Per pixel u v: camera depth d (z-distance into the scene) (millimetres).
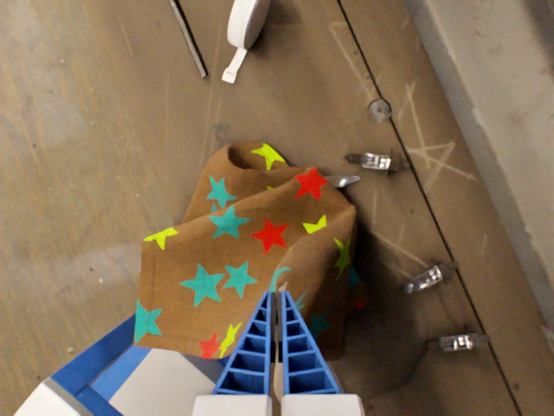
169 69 329
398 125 326
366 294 322
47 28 1161
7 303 1150
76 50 1159
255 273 314
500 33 266
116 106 1155
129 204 1151
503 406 322
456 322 323
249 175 291
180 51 329
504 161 265
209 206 317
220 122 328
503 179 267
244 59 328
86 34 1159
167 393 822
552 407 322
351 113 327
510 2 267
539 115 265
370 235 325
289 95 327
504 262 324
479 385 322
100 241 1150
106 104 1156
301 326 160
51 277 1150
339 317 300
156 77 329
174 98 328
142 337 324
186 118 328
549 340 294
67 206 1152
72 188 1153
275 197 295
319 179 301
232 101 328
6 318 1149
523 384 322
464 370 323
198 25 329
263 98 328
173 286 323
